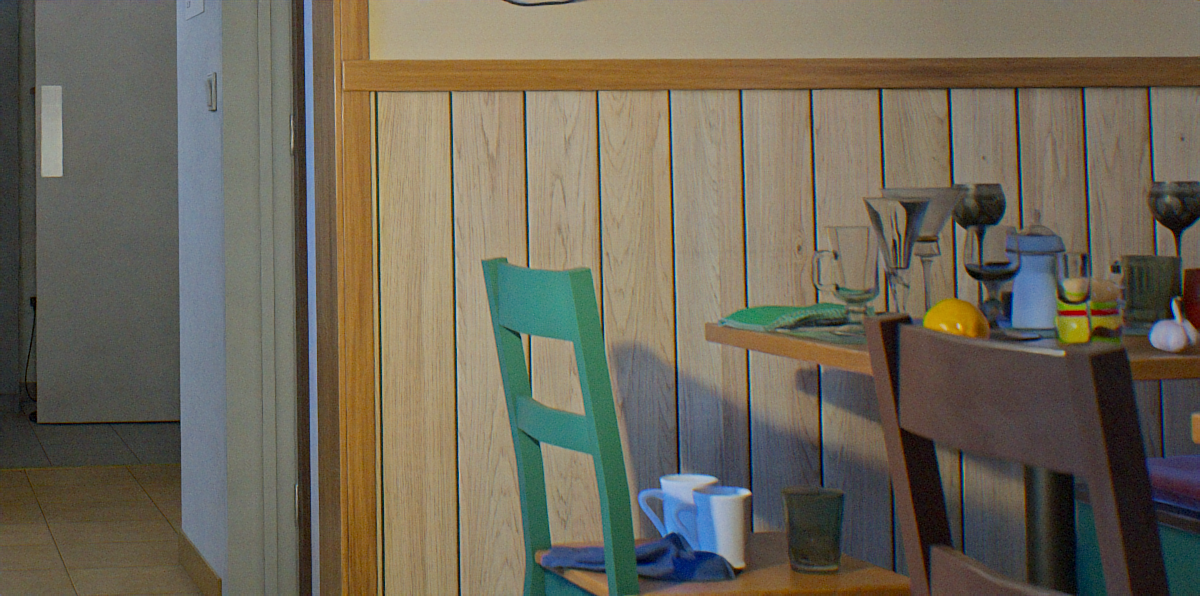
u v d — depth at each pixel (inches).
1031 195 135.99
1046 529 108.55
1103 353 54.18
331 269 131.07
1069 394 55.94
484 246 131.16
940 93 135.76
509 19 132.54
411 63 130.79
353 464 128.54
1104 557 54.86
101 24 317.68
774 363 132.89
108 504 237.93
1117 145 137.02
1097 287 99.66
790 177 134.02
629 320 131.93
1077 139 136.71
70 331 313.62
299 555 175.35
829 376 133.27
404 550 128.98
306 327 175.68
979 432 59.75
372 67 130.47
